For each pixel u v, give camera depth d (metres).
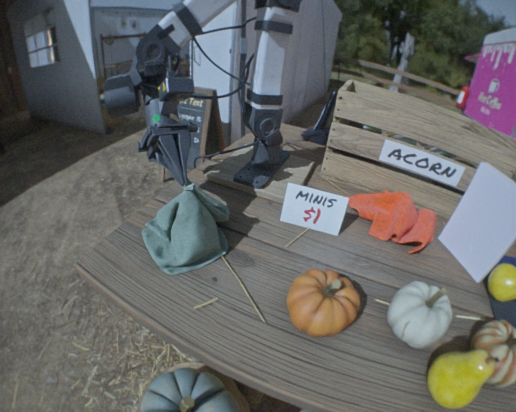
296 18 2.663
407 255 0.403
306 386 0.227
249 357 0.250
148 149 0.397
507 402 0.179
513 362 0.181
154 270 0.332
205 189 0.509
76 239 1.463
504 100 1.993
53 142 2.780
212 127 1.917
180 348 0.271
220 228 0.419
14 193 1.775
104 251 0.345
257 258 0.373
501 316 0.286
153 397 0.403
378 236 0.431
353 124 0.675
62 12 2.090
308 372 0.240
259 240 0.411
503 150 0.368
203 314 0.288
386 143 0.481
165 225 0.345
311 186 0.559
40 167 2.205
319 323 0.247
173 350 1.011
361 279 0.354
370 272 0.367
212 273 0.342
